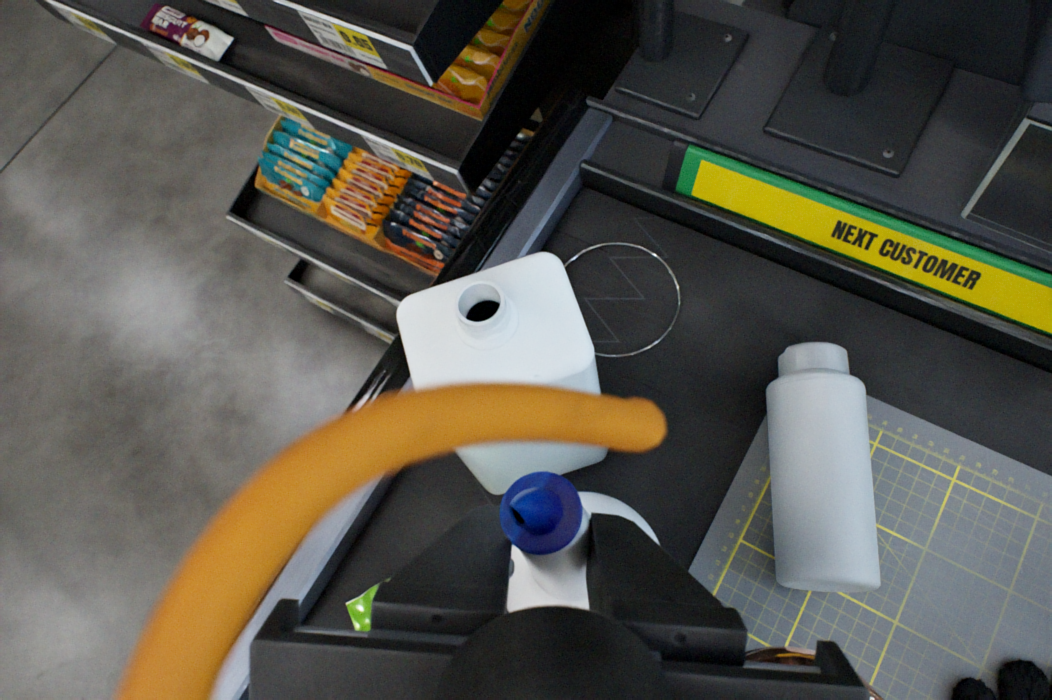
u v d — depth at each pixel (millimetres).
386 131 724
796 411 475
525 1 729
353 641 190
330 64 804
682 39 671
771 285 574
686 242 599
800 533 449
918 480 500
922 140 605
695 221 594
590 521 278
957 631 462
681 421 542
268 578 68
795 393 479
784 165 614
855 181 599
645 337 572
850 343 547
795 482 461
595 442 105
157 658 62
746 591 489
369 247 1281
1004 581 469
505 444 446
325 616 524
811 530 445
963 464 500
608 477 534
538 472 259
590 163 612
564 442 101
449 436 82
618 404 108
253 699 190
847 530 440
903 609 471
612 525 269
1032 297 505
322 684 189
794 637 474
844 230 546
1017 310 514
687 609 204
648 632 196
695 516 515
